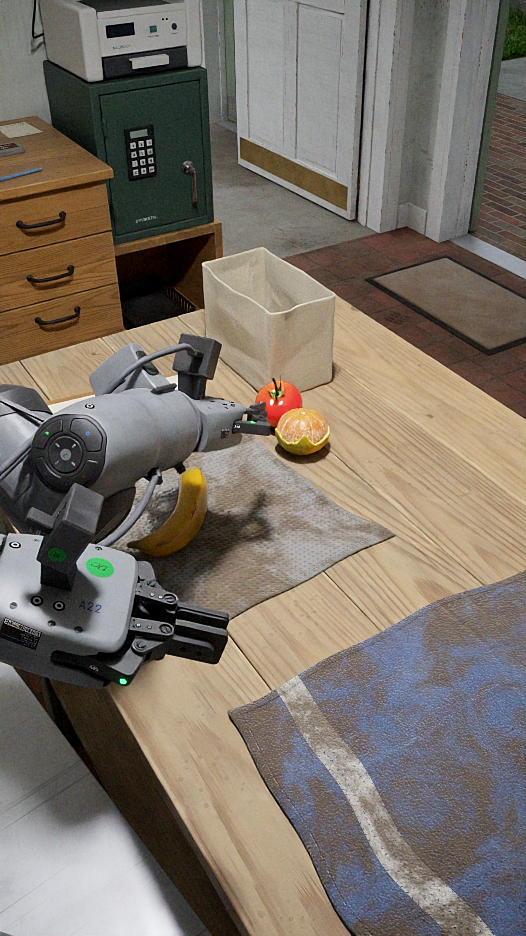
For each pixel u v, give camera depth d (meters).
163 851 1.421
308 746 0.830
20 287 2.564
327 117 3.983
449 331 3.253
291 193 4.425
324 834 0.758
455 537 1.069
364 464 1.189
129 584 0.625
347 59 3.725
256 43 4.244
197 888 1.372
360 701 0.871
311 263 3.751
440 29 3.500
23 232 2.482
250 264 1.409
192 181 2.851
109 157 2.710
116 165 2.736
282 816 0.777
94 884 0.894
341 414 1.286
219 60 5.215
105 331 2.796
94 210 2.561
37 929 0.859
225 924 1.328
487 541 1.063
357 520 1.092
